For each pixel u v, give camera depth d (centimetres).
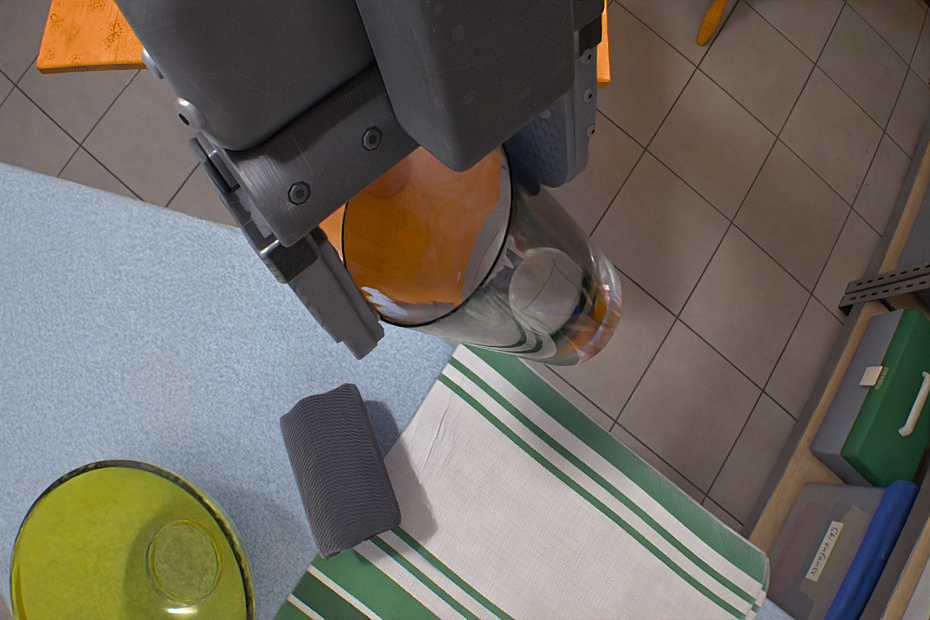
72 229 35.1
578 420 37.6
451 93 8.0
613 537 36.5
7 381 33.5
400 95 9.0
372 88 9.5
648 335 130.5
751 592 36.8
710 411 130.1
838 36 147.3
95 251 35.2
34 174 35.5
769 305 134.8
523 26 8.1
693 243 134.3
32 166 119.2
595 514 36.4
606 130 135.2
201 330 35.4
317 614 34.0
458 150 8.8
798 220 138.4
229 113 8.0
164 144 123.3
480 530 35.7
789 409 132.4
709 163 137.3
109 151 121.7
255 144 8.8
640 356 129.7
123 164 121.7
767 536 117.9
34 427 33.5
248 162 8.8
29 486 33.0
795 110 142.2
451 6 7.1
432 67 7.6
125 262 35.3
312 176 9.7
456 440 36.2
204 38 7.1
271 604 34.0
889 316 119.4
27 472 33.1
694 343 131.5
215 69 7.4
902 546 79.3
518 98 9.0
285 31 7.8
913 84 149.0
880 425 107.4
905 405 108.6
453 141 8.7
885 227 141.6
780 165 139.7
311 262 11.6
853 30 148.3
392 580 34.7
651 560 36.5
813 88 143.8
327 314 13.0
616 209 133.2
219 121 8.1
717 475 128.7
